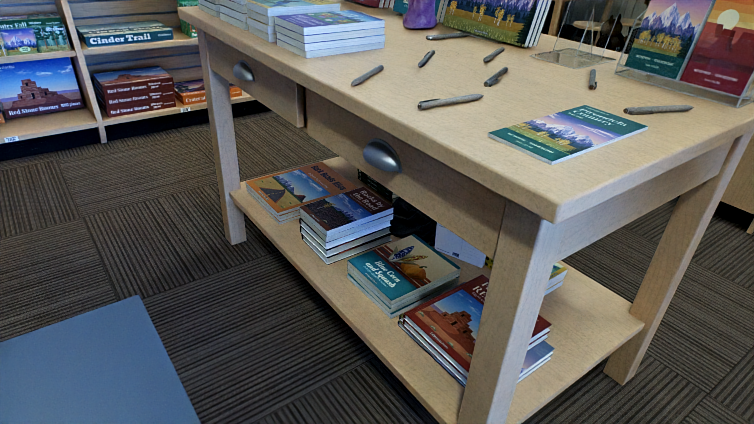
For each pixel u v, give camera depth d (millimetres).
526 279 655
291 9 1088
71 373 234
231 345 1383
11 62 2133
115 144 2465
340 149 962
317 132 1019
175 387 230
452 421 955
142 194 2063
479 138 678
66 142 2381
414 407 1237
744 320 1567
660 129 740
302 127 1111
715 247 1916
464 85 885
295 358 1353
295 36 996
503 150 647
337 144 966
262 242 1809
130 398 224
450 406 984
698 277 1748
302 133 2691
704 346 1462
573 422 1221
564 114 762
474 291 1178
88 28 2416
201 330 1426
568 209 550
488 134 684
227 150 1599
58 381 230
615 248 1880
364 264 1269
